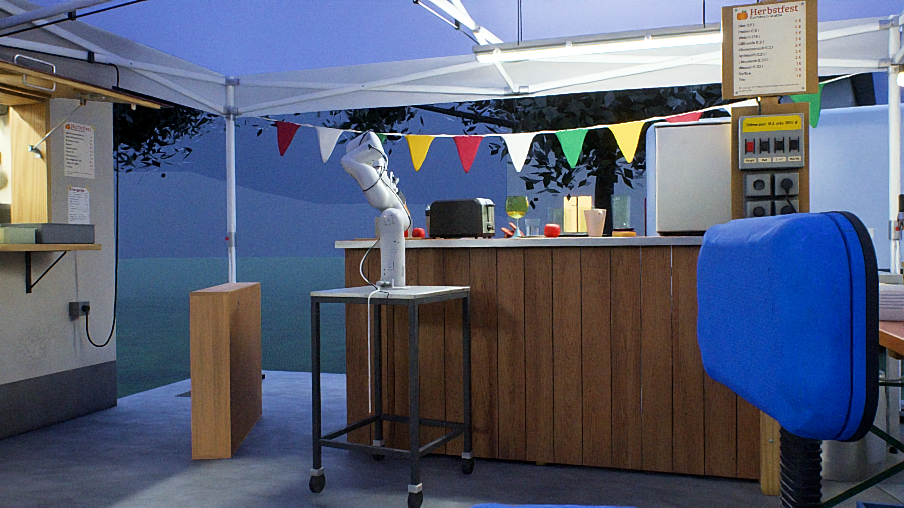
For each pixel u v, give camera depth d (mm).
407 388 3105
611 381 3050
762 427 2583
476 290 3009
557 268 2908
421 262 3079
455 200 3099
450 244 2985
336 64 4619
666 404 2789
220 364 3100
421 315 3082
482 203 3052
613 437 2851
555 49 3175
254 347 3698
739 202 2582
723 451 2730
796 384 716
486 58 3273
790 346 726
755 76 2565
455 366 3041
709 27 2984
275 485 2744
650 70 4028
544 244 2870
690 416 2764
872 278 689
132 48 4029
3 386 3448
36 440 3426
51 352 3731
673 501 2530
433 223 3153
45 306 3698
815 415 707
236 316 3259
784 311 732
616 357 2844
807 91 2517
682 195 2748
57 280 3771
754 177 2502
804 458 874
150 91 4167
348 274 3181
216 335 3097
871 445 2717
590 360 2874
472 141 4403
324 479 2685
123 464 3031
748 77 2572
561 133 4242
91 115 4002
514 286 2961
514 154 4327
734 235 914
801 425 726
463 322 2849
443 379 3057
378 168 3124
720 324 960
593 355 2870
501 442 2985
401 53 4429
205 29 4112
